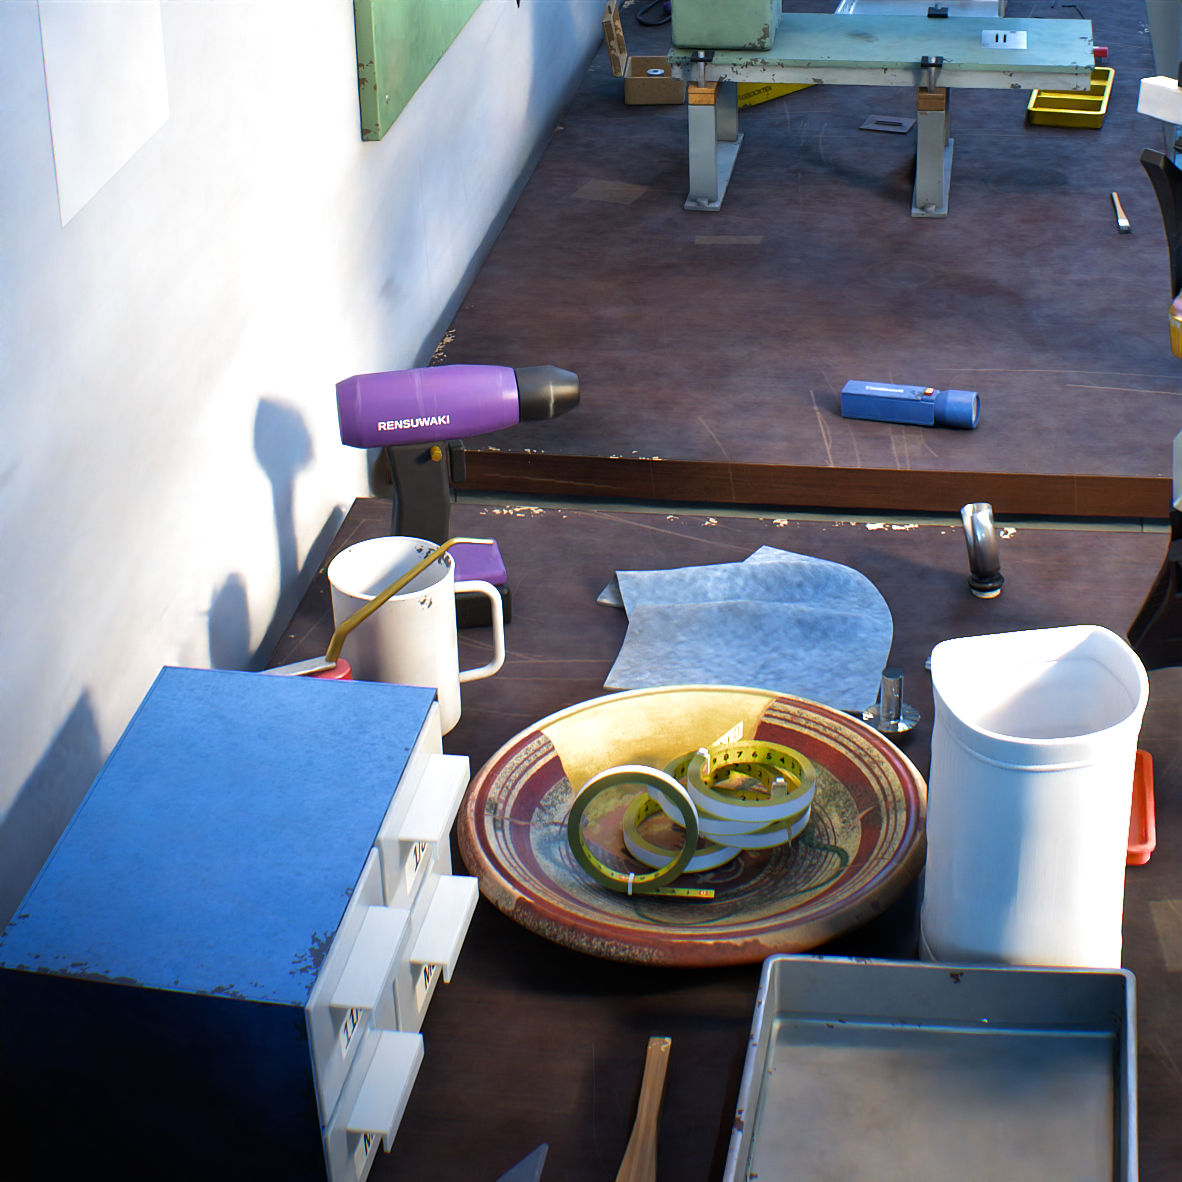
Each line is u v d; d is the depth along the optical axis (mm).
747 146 2992
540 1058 1450
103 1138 1279
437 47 2441
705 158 2787
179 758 1441
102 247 1593
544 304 2558
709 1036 1466
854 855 1587
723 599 1960
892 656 1888
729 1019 1481
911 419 2263
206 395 1812
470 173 2690
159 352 1707
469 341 2475
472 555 1963
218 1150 1267
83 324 1561
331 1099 1263
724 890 1587
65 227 1527
